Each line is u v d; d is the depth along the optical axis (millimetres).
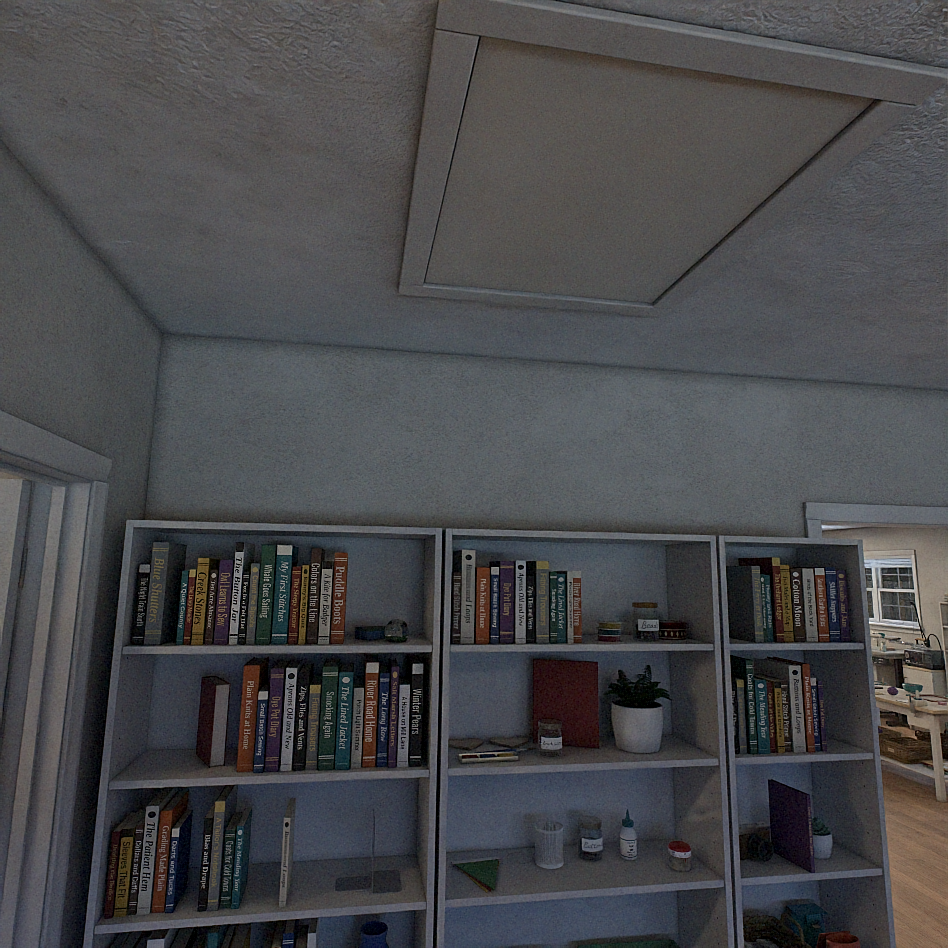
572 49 878
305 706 1647
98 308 1531
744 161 1125
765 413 2347
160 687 1815
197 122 1056
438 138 1063
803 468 2339
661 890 1700
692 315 1812
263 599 1666
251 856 1789
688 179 1179
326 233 1399
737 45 867
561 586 1812
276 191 1246
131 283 1661
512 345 2073
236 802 1731
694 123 1033
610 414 2239
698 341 2013
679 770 1993
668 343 2034
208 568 1657
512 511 2123
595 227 1347
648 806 2003
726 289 1644
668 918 1960
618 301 1708
